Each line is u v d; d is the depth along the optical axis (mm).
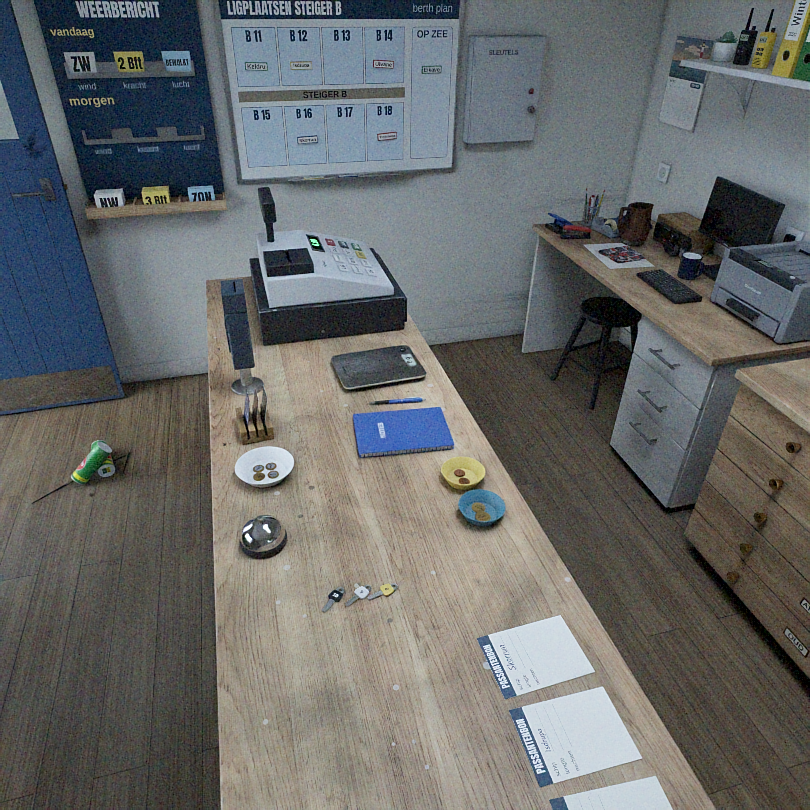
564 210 3392
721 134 2734
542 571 1089
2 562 2263
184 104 2621
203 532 2397
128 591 2165
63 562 2267
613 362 3500
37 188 2525
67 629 2037
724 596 2179
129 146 2653
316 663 938
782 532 1851
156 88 2563
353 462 1327
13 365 2884
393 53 2729
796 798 1643
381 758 826
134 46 2466
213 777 1668
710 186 2839
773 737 1775
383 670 930
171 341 3207
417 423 1425
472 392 3229
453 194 3174
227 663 937
